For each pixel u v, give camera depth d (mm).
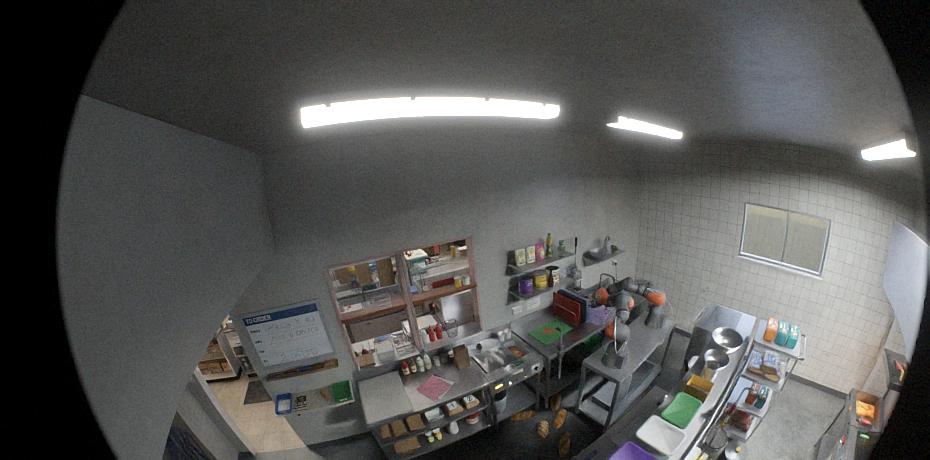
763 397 1396
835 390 951
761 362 1540
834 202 1302
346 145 1916
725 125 1624
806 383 1518
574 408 2766
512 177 2765
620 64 762
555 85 1081
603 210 3622
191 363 399
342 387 2119
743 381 1819
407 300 2417
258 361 1719
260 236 1416
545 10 453
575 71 879
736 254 2754
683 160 3254
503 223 2811
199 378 1338
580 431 2414
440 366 2526
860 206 901
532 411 2759
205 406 1317
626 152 3717
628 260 4222
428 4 401
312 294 1964
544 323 3164
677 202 3493
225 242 874
